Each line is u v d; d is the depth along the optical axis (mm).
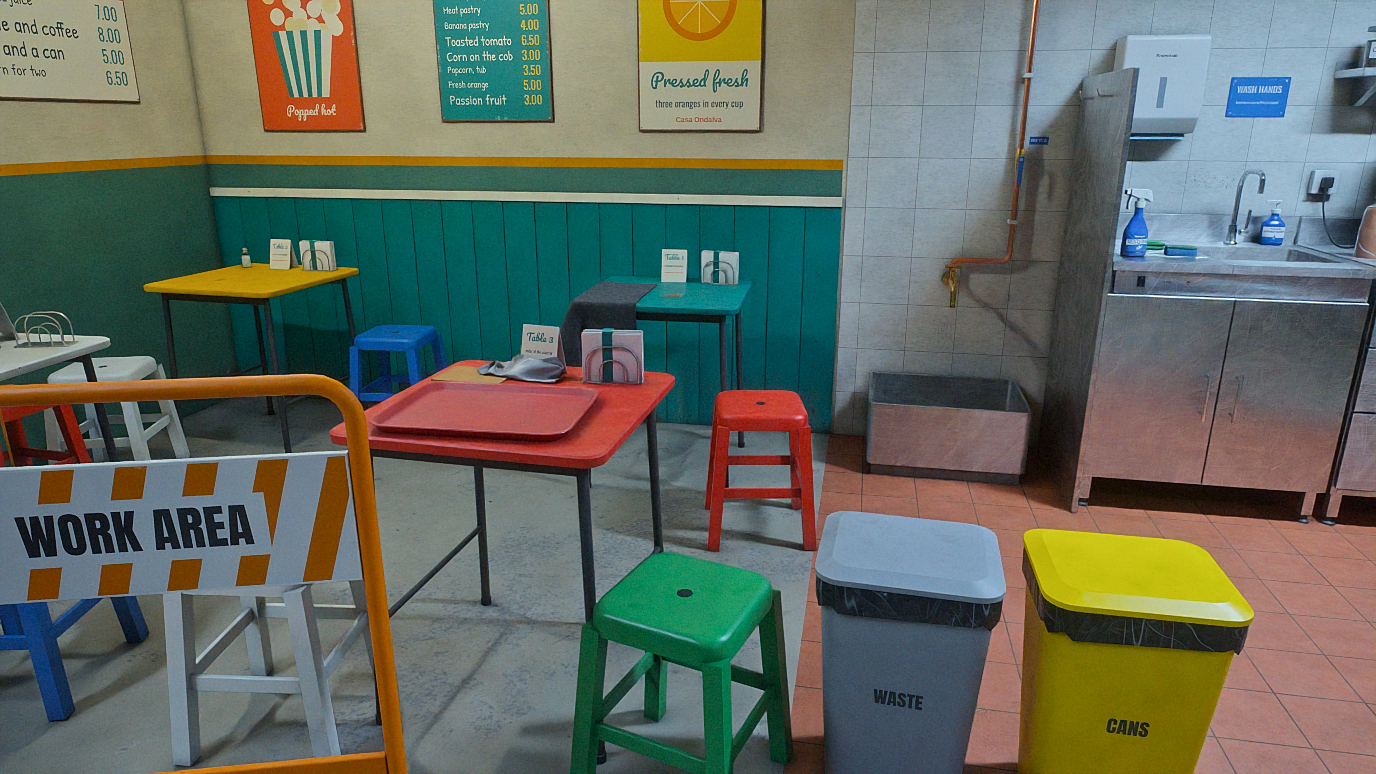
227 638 1956
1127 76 2673
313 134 3927
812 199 3545
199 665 1851
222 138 4024
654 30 3487
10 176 3134
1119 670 1496
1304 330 2762
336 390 1272
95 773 1809
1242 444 2901
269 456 1294
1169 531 2907
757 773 1817
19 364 2240
